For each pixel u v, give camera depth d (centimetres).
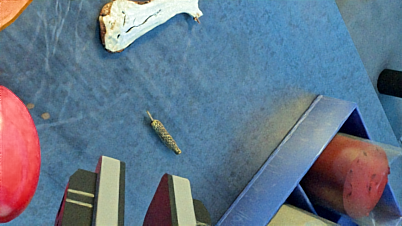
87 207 12.9
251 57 37.0
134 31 29.9
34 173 22.8
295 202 41.3
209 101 35.4
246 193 38.9
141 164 32.9
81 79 29.0
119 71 30.5
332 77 43.4
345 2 112.5
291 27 38.9
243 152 38.5
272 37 37.9
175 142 33.7
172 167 34.6
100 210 12.3
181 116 34.1
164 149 33.8
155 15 30.4
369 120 48.3
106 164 14.1
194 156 35.6
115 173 13.9
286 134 41.2
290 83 40.2
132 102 31.5
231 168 38.1
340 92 44.5
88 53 29.0
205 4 33.4
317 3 40.2
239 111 37.4
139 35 30.2
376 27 117.6
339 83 44.1
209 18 33.8
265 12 36.9
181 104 33.9
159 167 33.9
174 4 31.4
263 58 37.7
